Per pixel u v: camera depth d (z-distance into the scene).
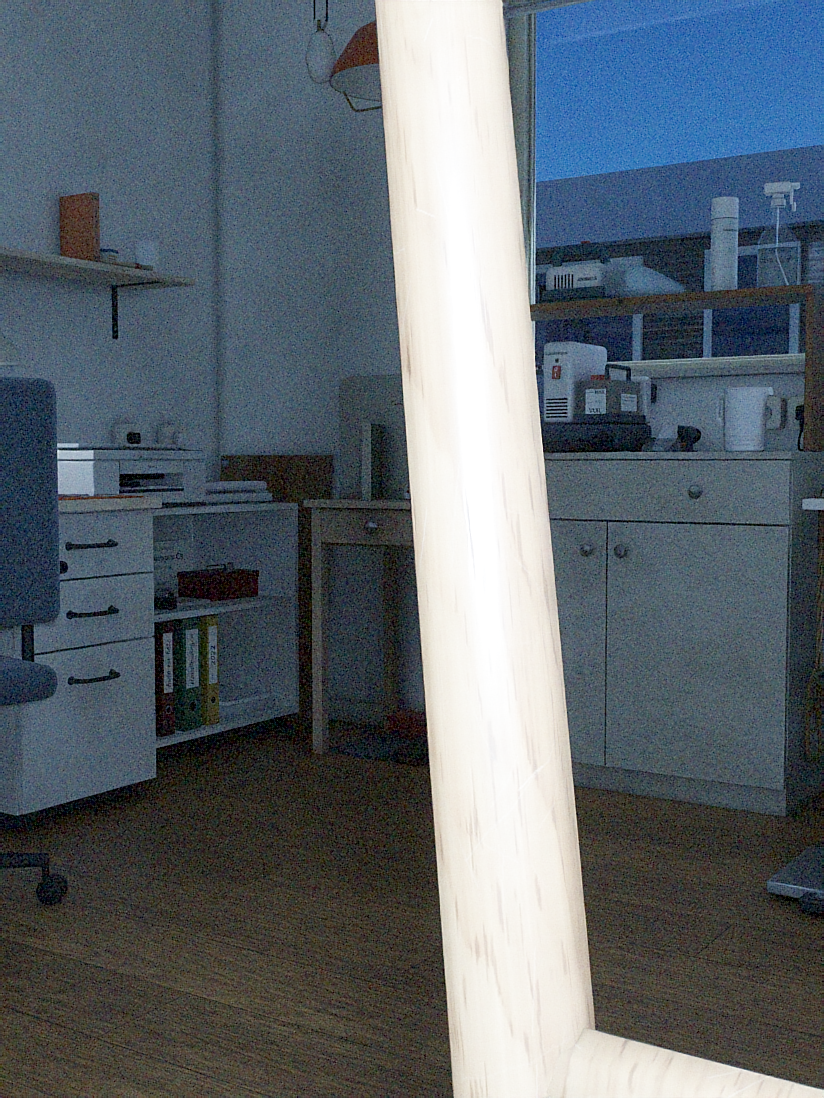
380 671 4.129
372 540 3.602
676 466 3.132
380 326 4.056
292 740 3.926
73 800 3.135
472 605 0.235
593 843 2.868
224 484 3.963
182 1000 2.035
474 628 0.235
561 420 3.403
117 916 2.410
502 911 0.235
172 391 4.245
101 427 3.996
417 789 3.340
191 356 4.313
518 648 0.235
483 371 0.234
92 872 2.668
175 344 4.249
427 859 2.753
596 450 3.492
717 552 3.089
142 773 3.240
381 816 3.086
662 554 3.164
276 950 2.242
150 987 2.085
